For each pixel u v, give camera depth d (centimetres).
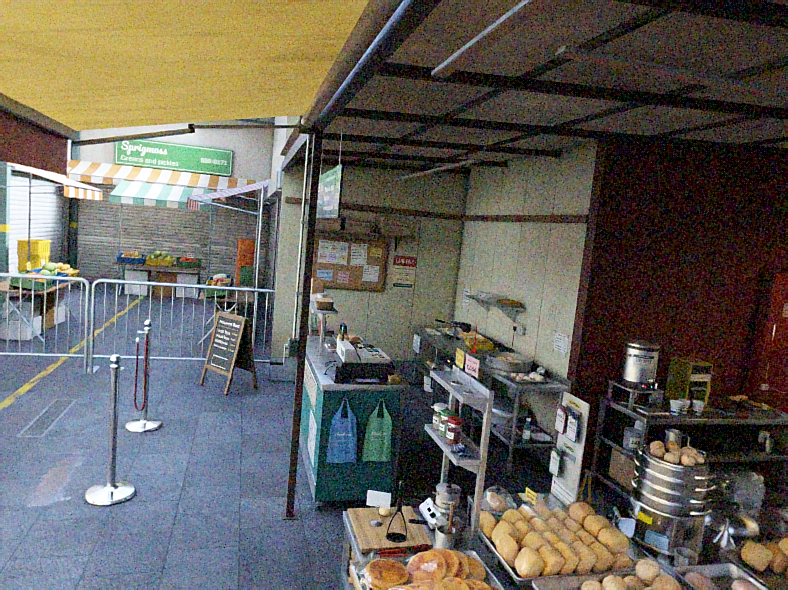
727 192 476.4
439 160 586.1
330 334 641.4
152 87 223.3
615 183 447.6
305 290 355.1
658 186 458.2
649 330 475.0
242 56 194.8
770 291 489.4
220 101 264.0
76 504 364.3
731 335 498.1
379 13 148.4
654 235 463.6
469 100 328.5
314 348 476.1
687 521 232.8
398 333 717.8
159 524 350.2
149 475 413.1
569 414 269.7
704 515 236.3
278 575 311.0
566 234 488.5
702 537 240.0
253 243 1239.6
